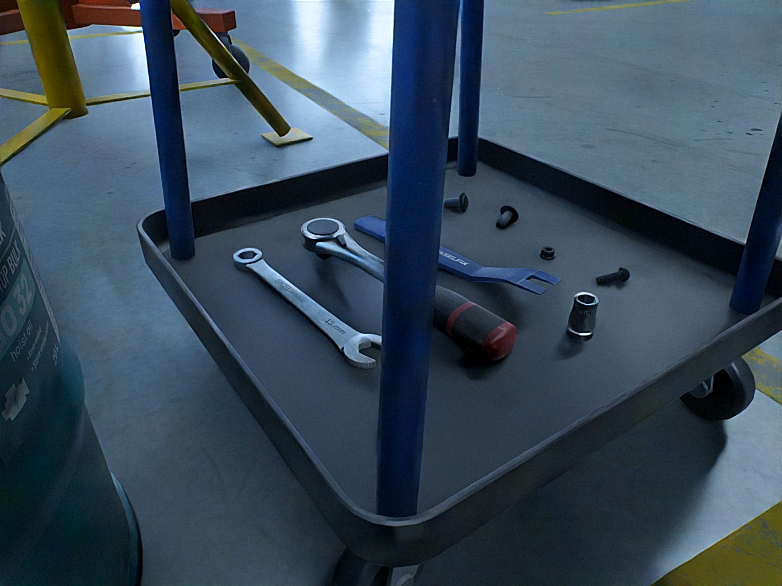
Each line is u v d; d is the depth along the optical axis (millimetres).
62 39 748
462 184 616
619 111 1121
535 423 338
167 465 427
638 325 415
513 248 505
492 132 1022
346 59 1470
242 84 905
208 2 2237
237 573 359
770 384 497
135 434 451
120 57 1487
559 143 977
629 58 1481
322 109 1130
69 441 271
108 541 319
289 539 378
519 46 1596
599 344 397
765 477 418
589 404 351
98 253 678
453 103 1163
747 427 458
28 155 931
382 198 587
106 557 315
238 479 417
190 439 447
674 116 1096
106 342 544
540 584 354
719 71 1373
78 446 288
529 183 605
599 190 538
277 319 421
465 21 544
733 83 1286
